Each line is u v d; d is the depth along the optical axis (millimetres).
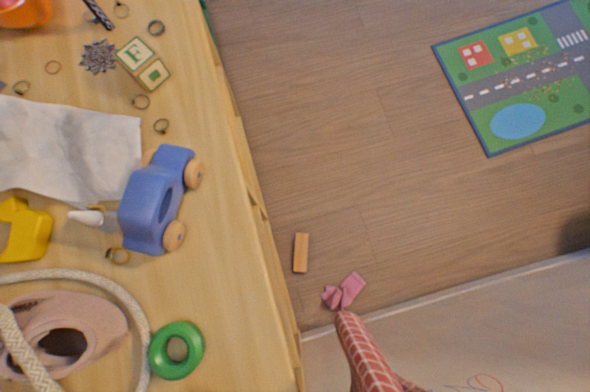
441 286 897
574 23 1056
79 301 294
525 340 472
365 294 894
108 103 364
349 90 1022
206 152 351
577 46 1039
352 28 1070
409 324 697
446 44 1046
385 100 1014
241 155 649
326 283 901
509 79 1018
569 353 409
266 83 1030
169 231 301
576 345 423
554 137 985
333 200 950
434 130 992
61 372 244
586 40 1043
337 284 900
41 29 384
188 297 320
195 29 383
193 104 363
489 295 740
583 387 339
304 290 898
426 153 977
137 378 305
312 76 1034
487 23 1069
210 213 337
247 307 317
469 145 982
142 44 334
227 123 360
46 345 305
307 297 894
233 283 322
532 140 976
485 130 984
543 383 361
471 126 991
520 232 926
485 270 905
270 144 987
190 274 324
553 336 462
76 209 339
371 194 952
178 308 318
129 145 341
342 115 1005
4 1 357
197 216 336
